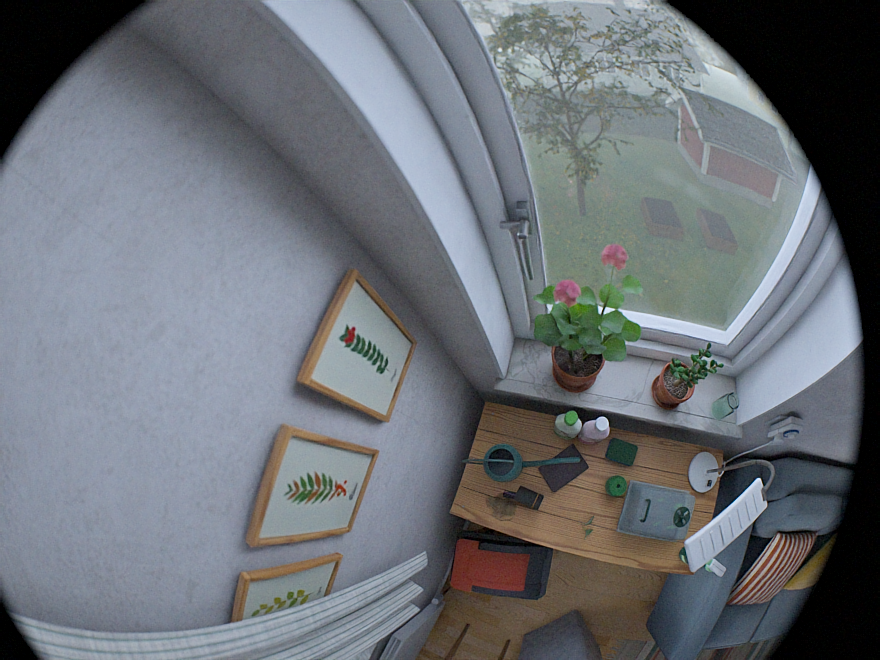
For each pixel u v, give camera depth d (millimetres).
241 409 301
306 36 94
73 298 112
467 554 944
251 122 199
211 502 271
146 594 169
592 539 599
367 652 671
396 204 310
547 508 707
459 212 379
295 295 340
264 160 242
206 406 261
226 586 281
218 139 182
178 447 234
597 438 612
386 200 308
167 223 178
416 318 601
